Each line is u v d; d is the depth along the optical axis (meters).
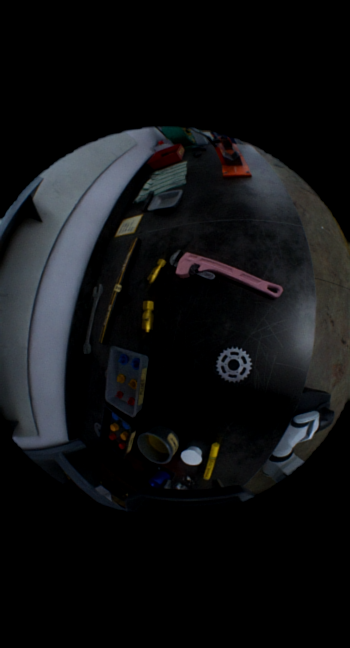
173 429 0.286
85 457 0.490
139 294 0.397
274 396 0.204
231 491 0.052
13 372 0.267
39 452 0.249
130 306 0.406
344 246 0.491
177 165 0.450
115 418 0.350
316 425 0.377
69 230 0.390
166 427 0.289
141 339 0.368
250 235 0.269
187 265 0.309
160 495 0.058
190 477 0.232
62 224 0.346
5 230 0.121
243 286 0.267
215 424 0.246
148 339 0.358
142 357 0.314
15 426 0.194
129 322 0.398
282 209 0.226
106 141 0.244
